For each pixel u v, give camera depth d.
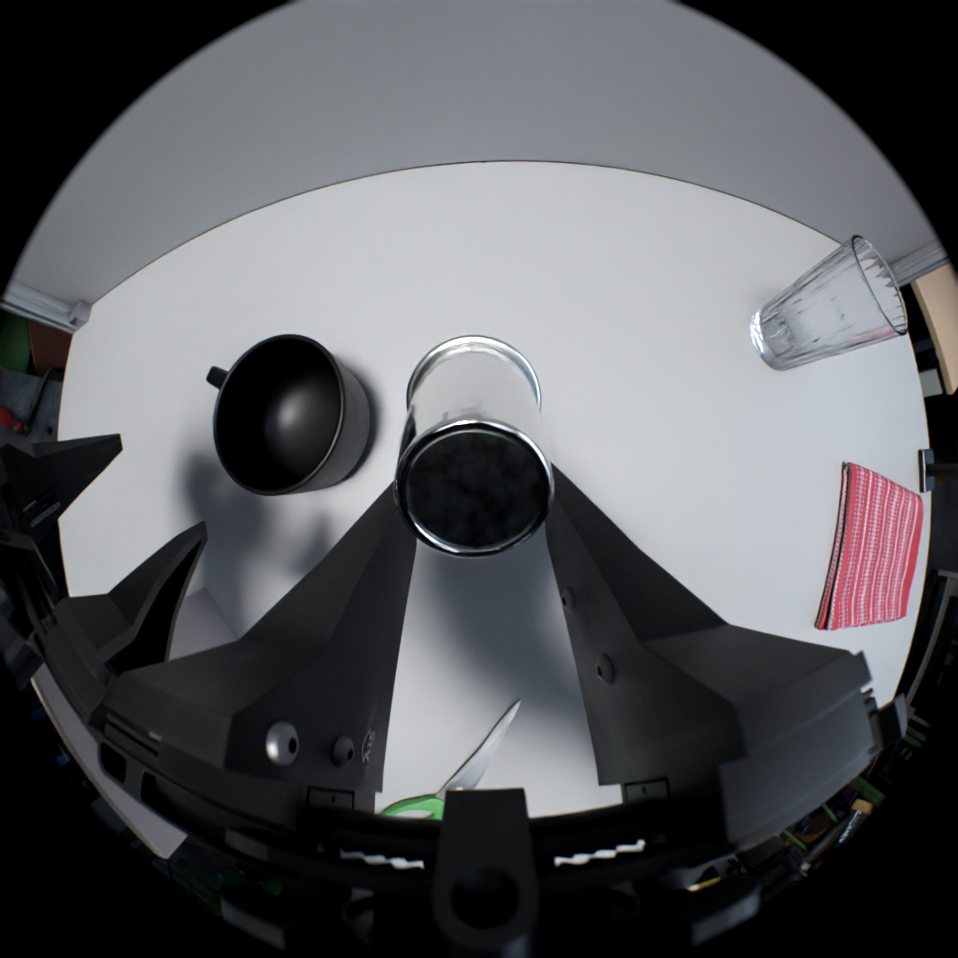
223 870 0.954
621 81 0.135
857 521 0.219
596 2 0.060
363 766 0.056
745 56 0.062
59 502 0.090
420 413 0.067
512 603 0.235
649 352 0.237
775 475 0.235
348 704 0.053
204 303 0.241
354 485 0.237
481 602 0.236
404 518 0.064
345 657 0.053
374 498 0.237
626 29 0.080
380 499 0.081
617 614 0.054
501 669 0.235
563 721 0.234
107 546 0.239
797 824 0.711
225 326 0.240
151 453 0.239
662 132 0.182
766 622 0.233
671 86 0.126
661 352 0.237
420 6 0.070
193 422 0.239
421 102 0.165
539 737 0.233
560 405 0.237
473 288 0.239
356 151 0.207
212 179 0.178
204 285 0.241
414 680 0.235
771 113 0.109
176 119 0.091
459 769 0.233
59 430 0.242
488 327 0.238
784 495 0.235
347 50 0.098
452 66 0.131
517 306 0.238
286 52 0.081
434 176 0.241
